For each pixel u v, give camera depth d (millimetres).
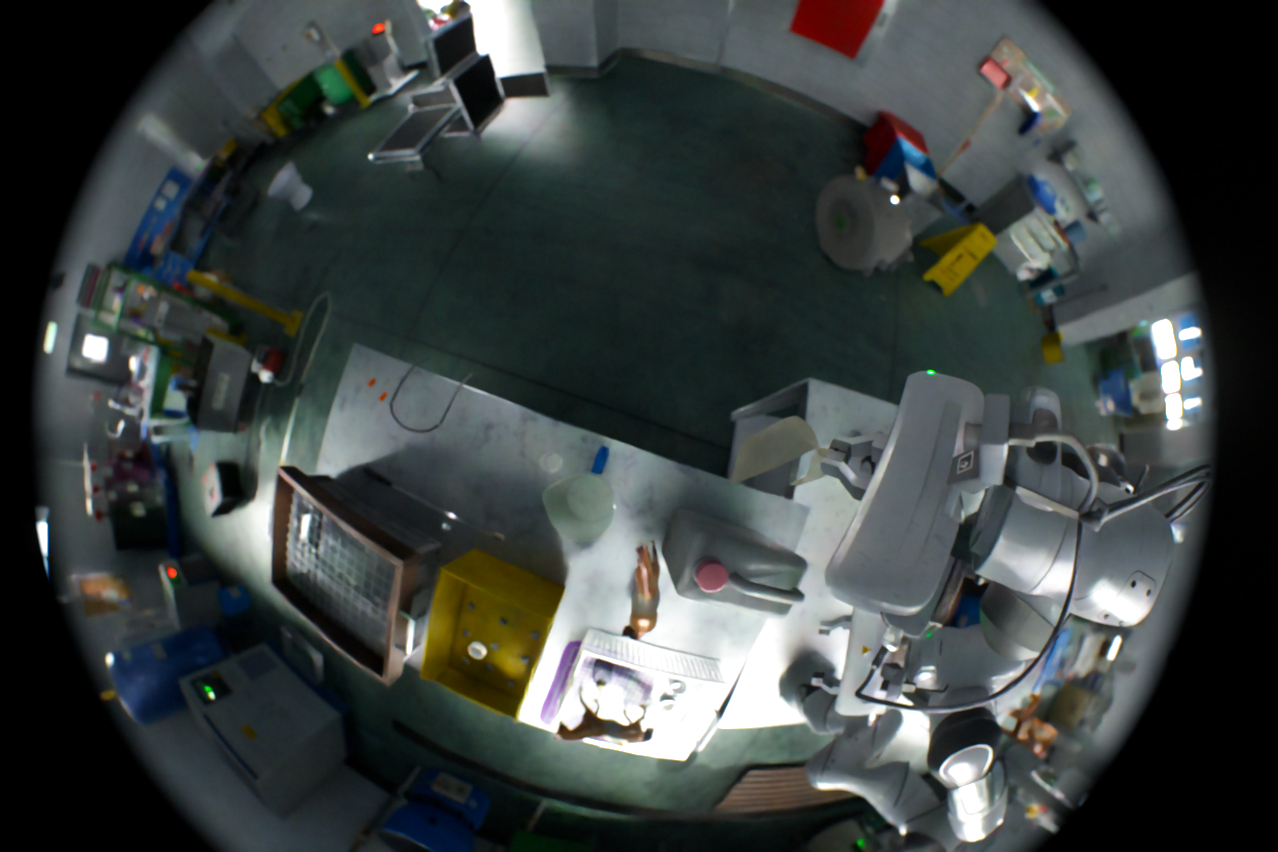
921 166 1269
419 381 676
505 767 1299
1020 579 88
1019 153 740
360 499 633
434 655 514
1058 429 70
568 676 605
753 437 391
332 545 622
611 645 611
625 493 650
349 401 673
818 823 1142
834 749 386
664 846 1174
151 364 733
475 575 522
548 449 659
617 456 657
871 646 296
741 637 615
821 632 354
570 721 543
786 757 1290
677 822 1223
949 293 1562
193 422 1032
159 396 849
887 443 199
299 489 473
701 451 1503
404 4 951
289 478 475
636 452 658
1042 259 1157
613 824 1226
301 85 1378
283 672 1141
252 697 730
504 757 1311
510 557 637
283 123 1639
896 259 1337
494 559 623
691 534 457
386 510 646
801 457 779
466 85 1260
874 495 183
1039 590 75
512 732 1339
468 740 1322
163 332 769
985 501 142
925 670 205
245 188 1598
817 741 1298
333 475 654
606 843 1186
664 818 1234
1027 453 95
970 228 1121
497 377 1544
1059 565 63
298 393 1525
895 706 97
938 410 183
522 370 1546
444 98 1281
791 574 414
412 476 654
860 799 1162
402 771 1251
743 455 398
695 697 599
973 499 367
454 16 2161
